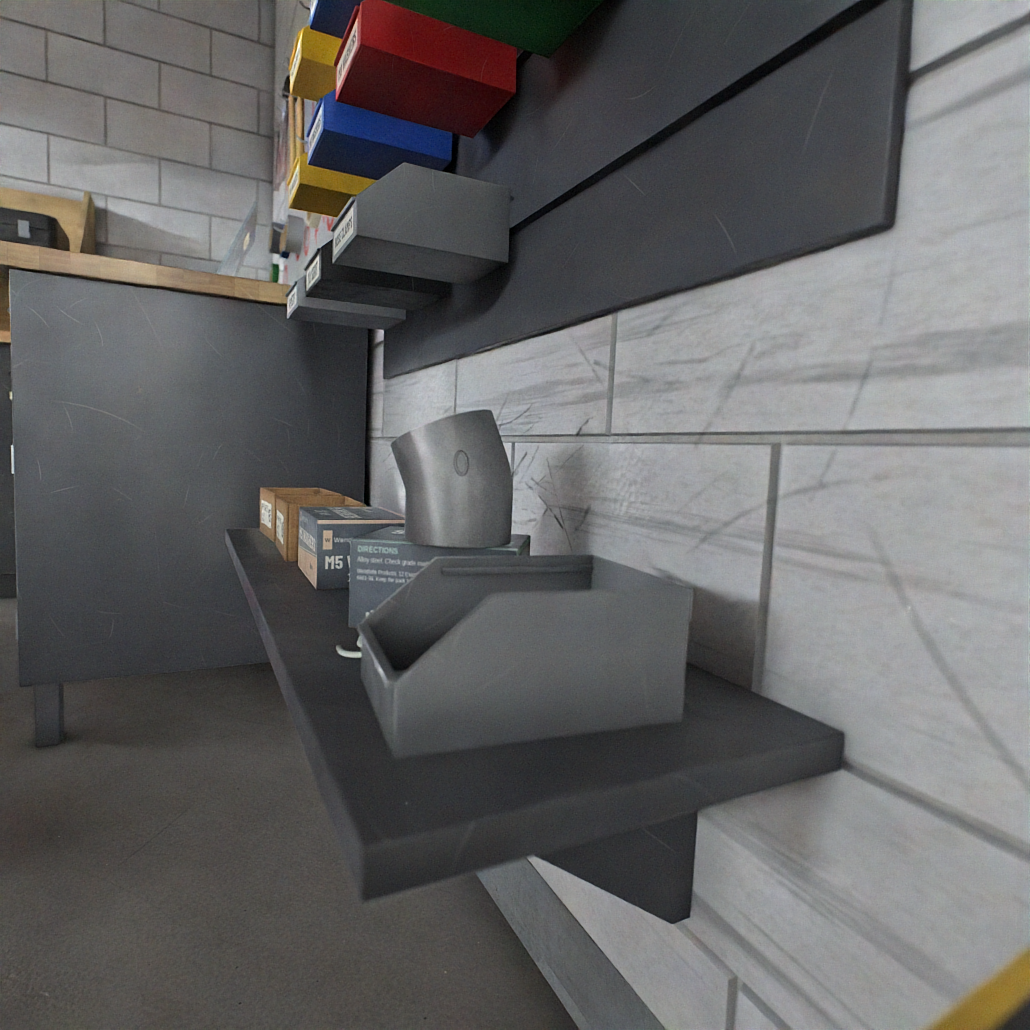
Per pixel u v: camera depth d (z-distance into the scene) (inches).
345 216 28.19
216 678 61.62
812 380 16.31
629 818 12.56
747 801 18.20
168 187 110.59
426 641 18.09
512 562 18.79
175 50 109.09
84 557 46.38
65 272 43.77
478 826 11.03
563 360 27.09
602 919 24.56
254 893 32.46
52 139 102.80
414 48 26.79
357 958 28.63
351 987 27.08
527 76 28.96
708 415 19.56
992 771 12.66
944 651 13.47
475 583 18.44
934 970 13.65
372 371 55.01
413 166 27.26
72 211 104.10
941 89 13.51
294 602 25.66
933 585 13.66
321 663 18.62
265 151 116.83
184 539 49.21
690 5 19.58
